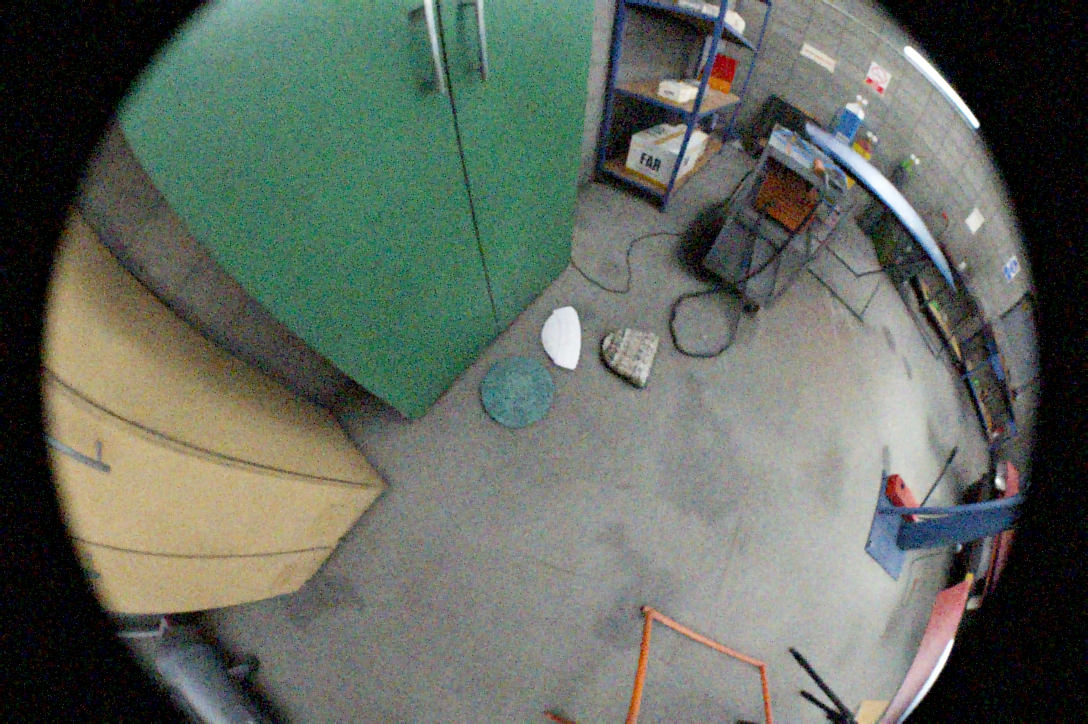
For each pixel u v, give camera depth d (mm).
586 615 757
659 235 1455
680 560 825
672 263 1367
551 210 844
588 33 392
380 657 642
